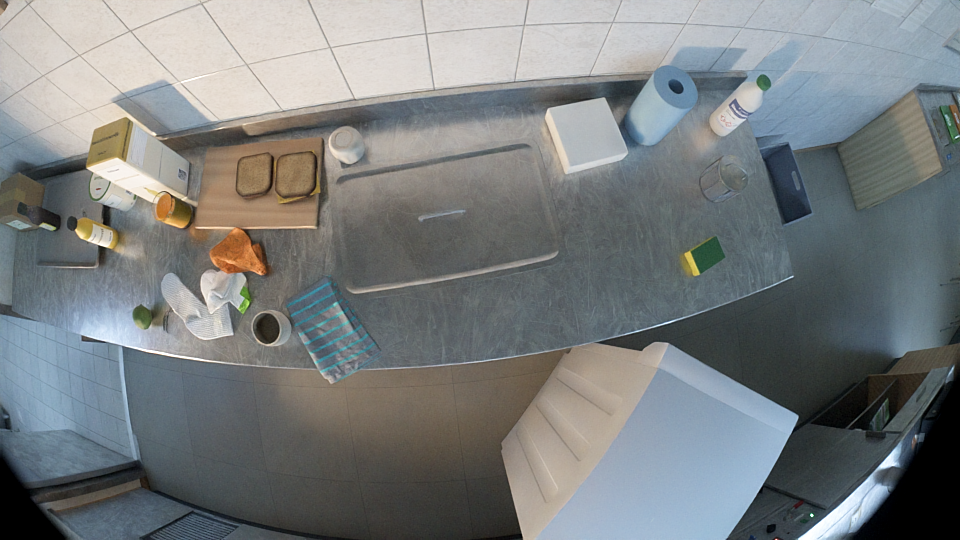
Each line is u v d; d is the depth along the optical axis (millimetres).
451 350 767
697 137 945
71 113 697
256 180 895
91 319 757
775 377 1367
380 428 1424
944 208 1555
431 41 757
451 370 1531
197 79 732
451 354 764
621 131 957
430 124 976
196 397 1432
